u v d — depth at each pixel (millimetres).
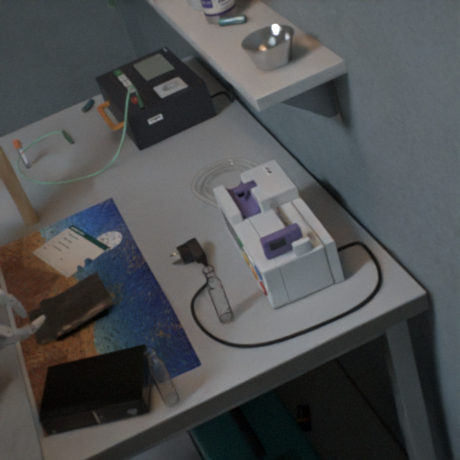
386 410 2061
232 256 1590
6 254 1811
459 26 924
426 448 1624
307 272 1418
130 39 3474
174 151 1957
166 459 2055
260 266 1402
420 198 1250
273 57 1313
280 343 1376
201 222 1705
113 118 2175
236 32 1484
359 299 1405
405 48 1076
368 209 1505
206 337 1436
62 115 2273
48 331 1553
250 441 1770
